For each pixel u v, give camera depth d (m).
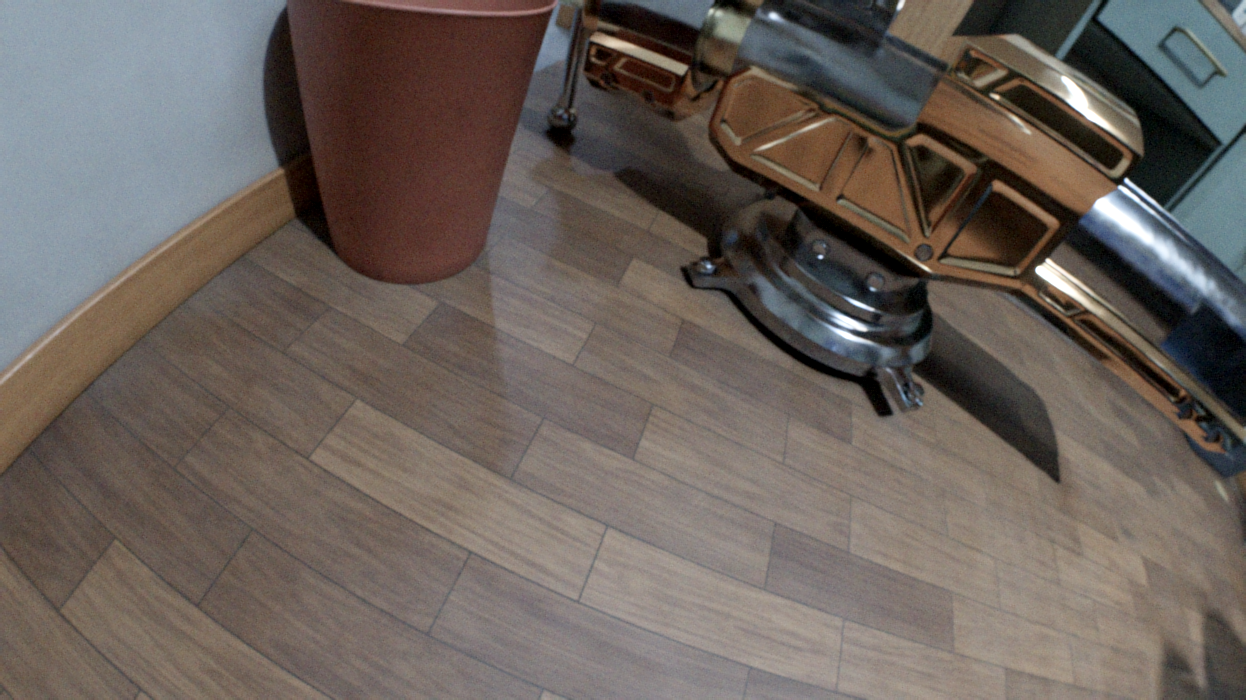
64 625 0.195
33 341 0.241
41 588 0.200
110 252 0.290
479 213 0.470
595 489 0.408
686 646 0.340
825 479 0.489
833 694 0.339
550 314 0.522
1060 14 0.663
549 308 0.527
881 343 0.562
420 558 0.326
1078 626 0.447
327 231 0.499
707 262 0.607
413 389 0.414
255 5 0.314
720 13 0.522
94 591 0.218
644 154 0.836
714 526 0.417
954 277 0.513
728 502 0.437
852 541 0.447
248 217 0.423
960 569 0.459
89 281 0.278
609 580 0.359
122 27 0.217
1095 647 0.430
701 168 0.870
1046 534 0.538
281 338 0.399
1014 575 0.474
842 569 0.422
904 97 0.448
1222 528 0.764
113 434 0.287
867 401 0.592
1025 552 0.504
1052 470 0.638
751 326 0.613
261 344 0.388
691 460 0.456
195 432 0.318
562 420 0.442
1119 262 0.392
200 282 0.394
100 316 0.291
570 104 0.755
